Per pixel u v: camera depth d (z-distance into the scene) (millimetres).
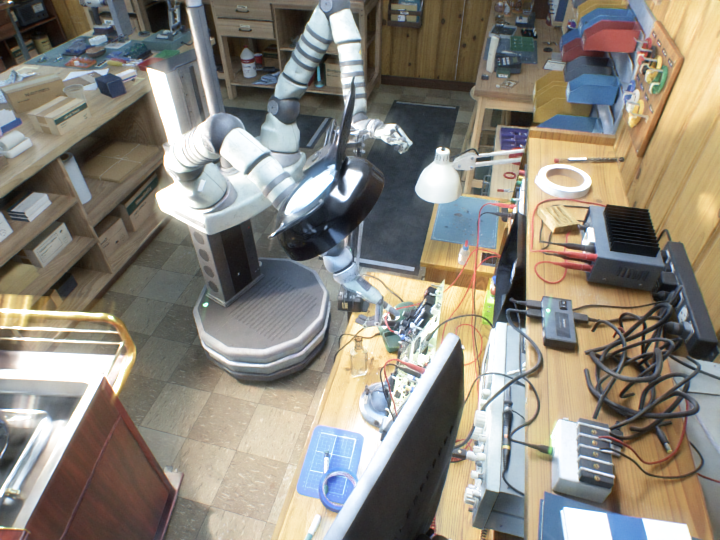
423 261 1766
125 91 2507
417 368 960
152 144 3038
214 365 2342
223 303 2272
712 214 1026
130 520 1478
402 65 4660
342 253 1198
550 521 533
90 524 1270
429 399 497
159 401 2200
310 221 816
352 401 1321
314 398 2200
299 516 1104
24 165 1993
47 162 2073
